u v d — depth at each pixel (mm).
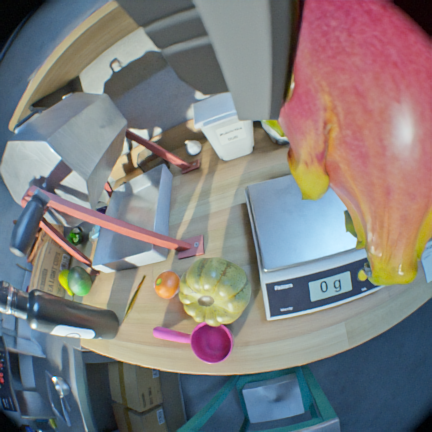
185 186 420
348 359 597
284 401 466
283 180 268
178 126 481
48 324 137
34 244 532
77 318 192
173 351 225
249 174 366
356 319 160
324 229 203
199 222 344
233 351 201
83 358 318
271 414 439
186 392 793
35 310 124
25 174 129
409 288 135
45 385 205
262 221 243
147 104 412
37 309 128
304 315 196
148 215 409
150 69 316
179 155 521
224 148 375
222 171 402
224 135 340
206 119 297
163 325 255
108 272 362
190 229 343
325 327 175
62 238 242
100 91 326
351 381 497
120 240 403
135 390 530
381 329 133
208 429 575
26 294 127
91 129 189
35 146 107
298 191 247
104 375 707
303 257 196
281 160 356
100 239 379
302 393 513
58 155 132
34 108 164
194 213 361
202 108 348
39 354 261
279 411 438
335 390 511
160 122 476
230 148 377
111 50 225
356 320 160
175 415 553
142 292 304
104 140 219
